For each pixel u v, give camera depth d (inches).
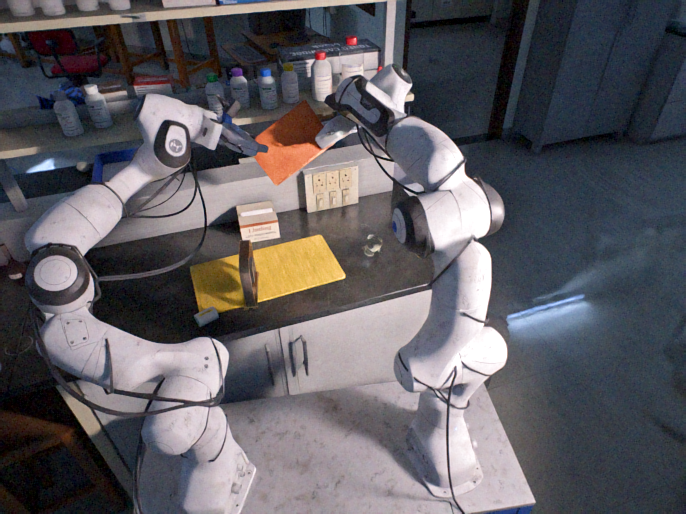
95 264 60.33
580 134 154.35
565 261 112.86
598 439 77.63
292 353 58.61
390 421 50.69
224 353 40.47
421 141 35.57
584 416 80.90
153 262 60.58
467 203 34.26
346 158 68.88
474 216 34.30
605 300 102.61
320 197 67.88
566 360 90.13
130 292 56.29
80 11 46.06
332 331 58.63
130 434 57.60
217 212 65.87
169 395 35.61
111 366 34.78
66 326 34.81
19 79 213.74
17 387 46.00
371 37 137.96
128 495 71.02
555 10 132.70
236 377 57.81
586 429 79.02
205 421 36.85
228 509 42.95
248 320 52.69
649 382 86.19
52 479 71.68
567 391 84.79
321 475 46.21
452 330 35.97
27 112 52.79
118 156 80.90
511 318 98.63
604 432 78.59
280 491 45.03
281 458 47.56
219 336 50.92
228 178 64.57
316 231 65.62
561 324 97.26
